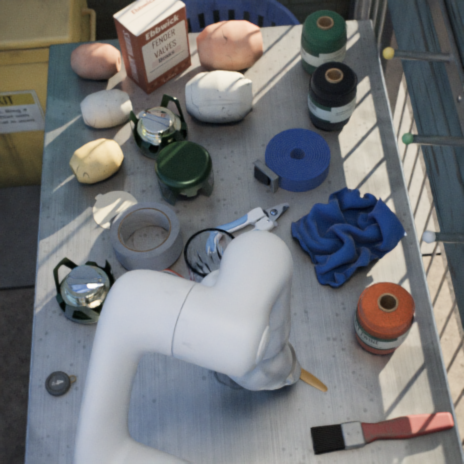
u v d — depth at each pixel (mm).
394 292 1163
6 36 1933
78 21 2143
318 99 1377
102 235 1354
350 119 1455
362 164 1405
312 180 1359
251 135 1446
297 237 1300
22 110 2158
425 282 1288
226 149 1433
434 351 1229
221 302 815
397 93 1713
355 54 1531
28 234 2396
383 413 1184
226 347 801
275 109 1473
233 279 831
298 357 1233
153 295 821
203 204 1377
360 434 1152
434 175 1252
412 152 2489
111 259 1330
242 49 1457
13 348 2215
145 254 1270
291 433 1175
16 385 2162
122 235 1320
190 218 1364
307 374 1214
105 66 1478
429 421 1159
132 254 1273
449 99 1141
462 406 2086
